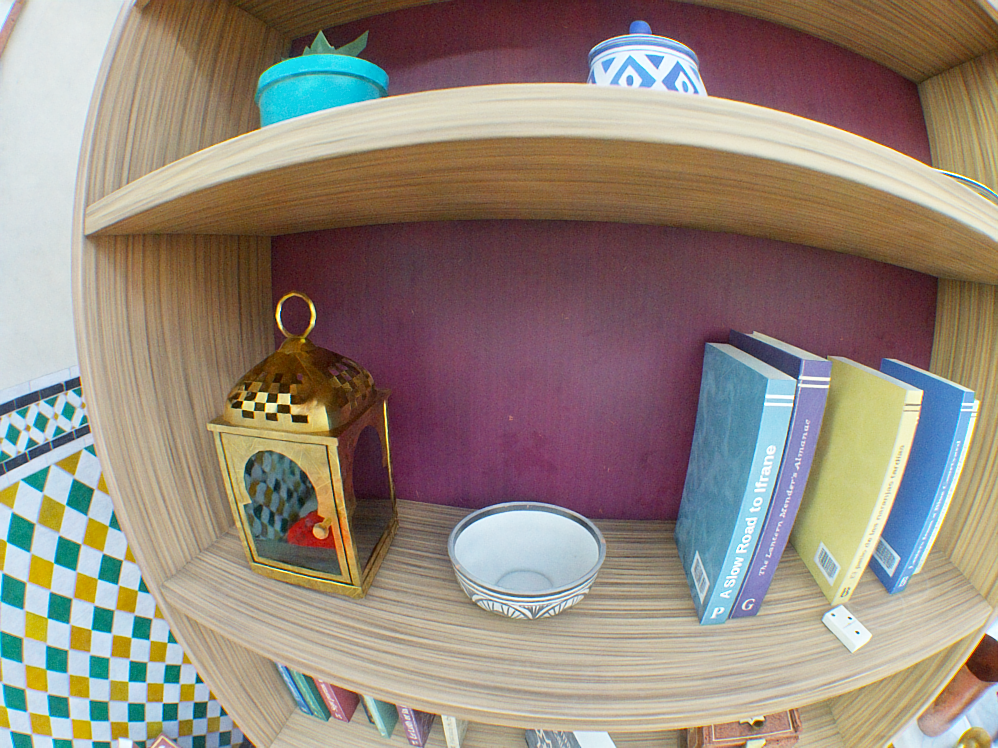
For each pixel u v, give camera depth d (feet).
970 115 0.526
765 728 0.967
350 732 1.274
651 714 0.613
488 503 1.454
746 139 0.384
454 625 0.907
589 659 0.792
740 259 1.136
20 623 0.710
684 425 1.280
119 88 0.547
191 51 0.737
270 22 1.002
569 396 1.321
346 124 0.456
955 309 0.871
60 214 1.238
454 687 0.714
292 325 1.431
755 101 0.998
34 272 1.130
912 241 0.567
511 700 0.683
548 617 0.940
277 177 0.538
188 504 1.000
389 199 0.839
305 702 1.295
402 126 0.447
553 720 0.640
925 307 1.004
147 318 0.850
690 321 1.207
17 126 0.694
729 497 0.843
